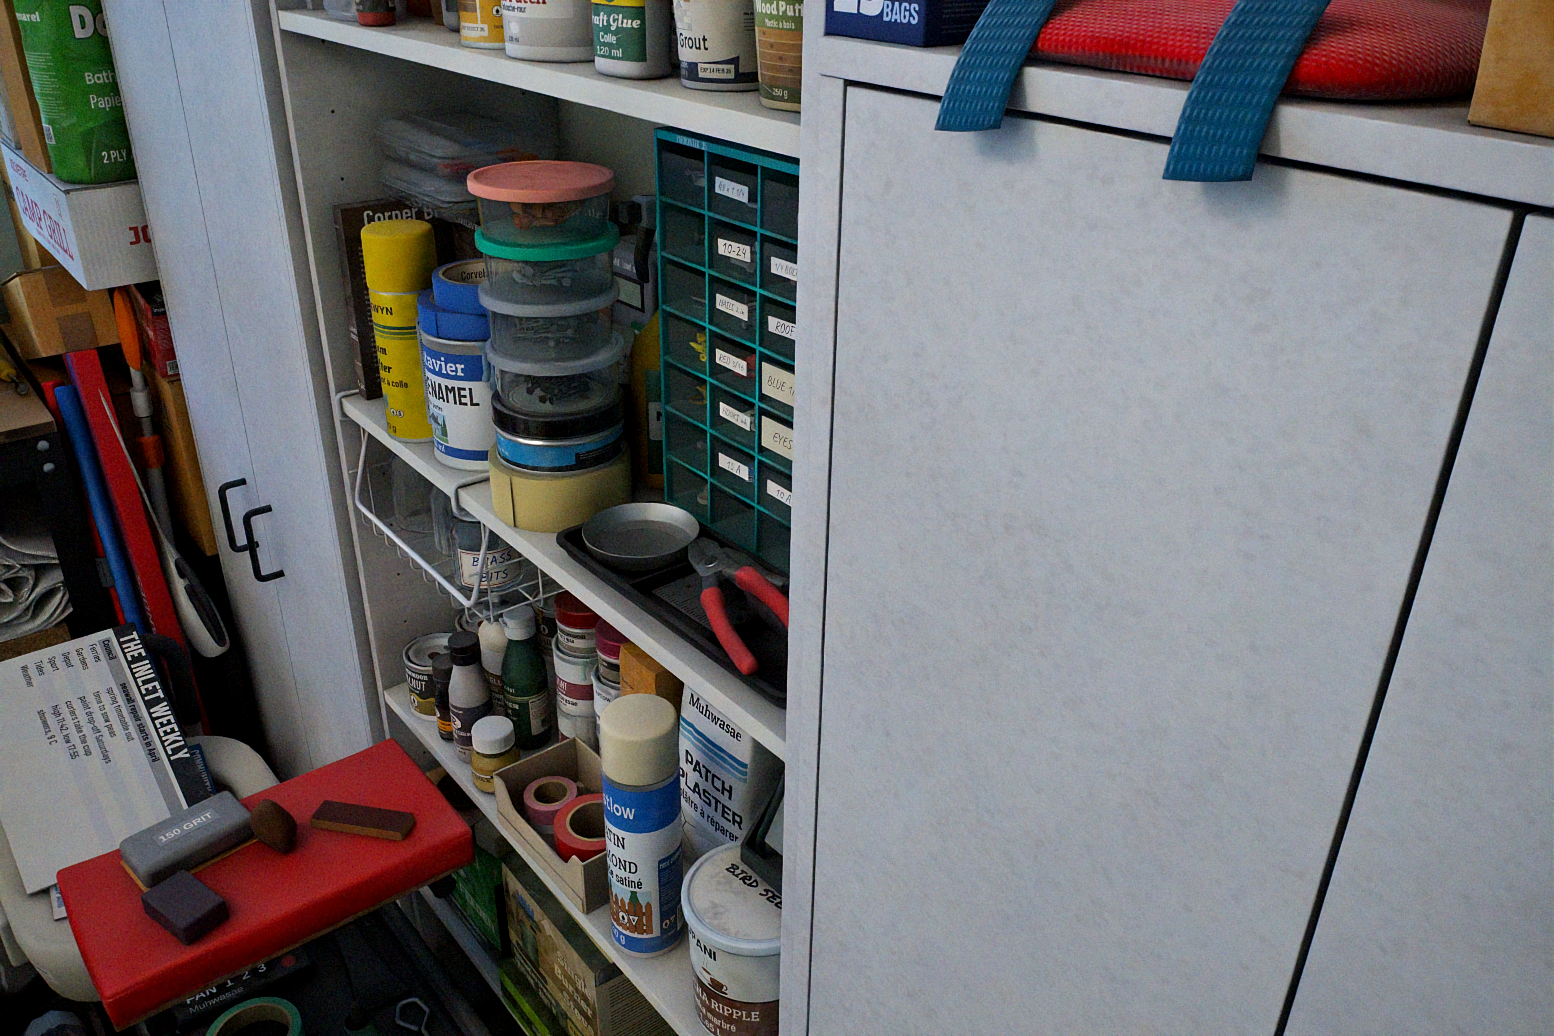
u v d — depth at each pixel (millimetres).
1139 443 471
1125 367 467
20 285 1805
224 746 1794
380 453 1335
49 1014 1727
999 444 530
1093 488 495
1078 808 554
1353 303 390
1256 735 466
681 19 682
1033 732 563
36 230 1878
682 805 1169
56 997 1878
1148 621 492
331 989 1399
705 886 999
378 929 1481
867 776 679
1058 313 485
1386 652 415
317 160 1179
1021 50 463
